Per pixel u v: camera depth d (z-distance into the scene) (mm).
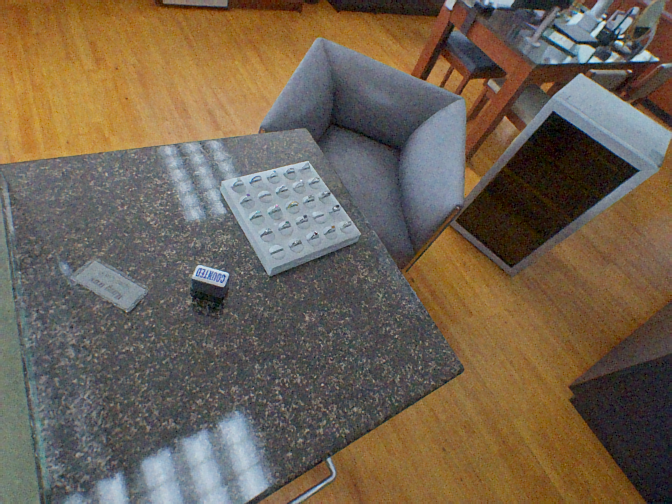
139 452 415
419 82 1533
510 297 1967
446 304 1820
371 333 582
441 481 1347
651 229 2765
